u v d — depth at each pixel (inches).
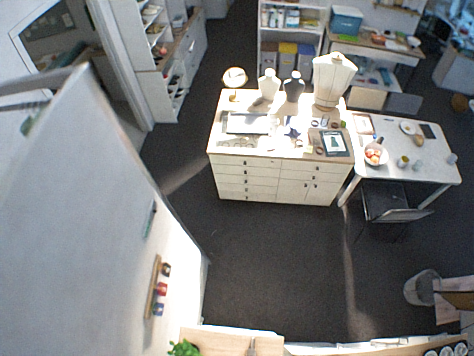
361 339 75.89
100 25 73.41
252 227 99.99
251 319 80.91
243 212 103.48
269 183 89.48
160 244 43.73
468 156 122.17
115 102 141.46
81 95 20.42
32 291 14.45
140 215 35.58
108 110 25.37
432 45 198.95
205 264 83.51
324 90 77.19
